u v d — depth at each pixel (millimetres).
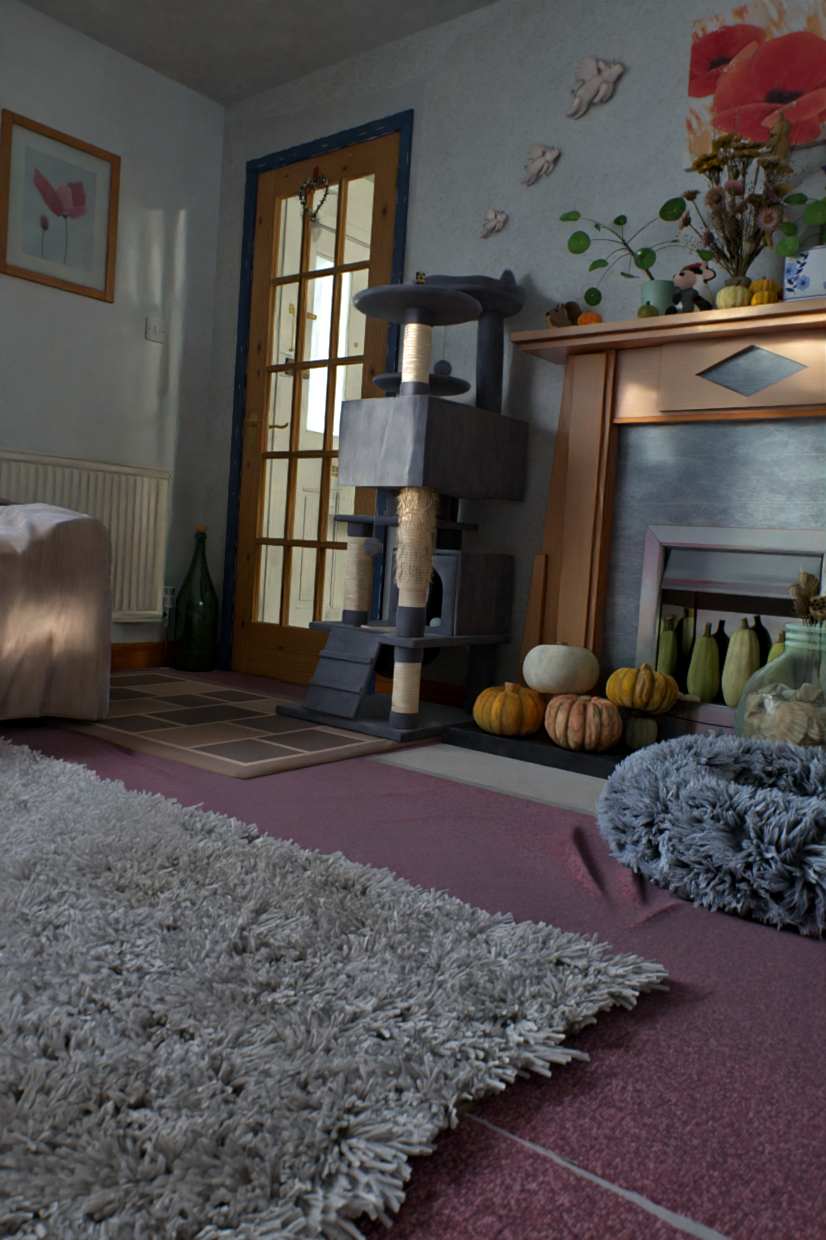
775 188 2255
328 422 3485
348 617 2916
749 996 1172
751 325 2282
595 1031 1059
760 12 2429
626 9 2710
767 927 1408
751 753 1859
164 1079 864
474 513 3064
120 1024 954
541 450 2903
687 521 2529
